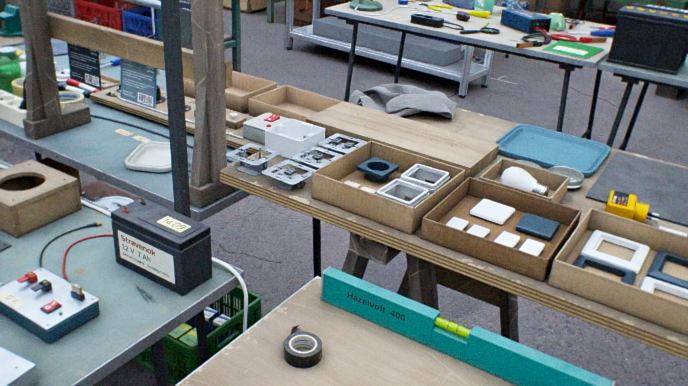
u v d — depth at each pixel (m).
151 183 1.320
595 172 1.250
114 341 0.900
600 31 2.750
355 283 0.919
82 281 1.017
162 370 1.114
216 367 0.824
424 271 1.101
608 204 1.059
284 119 1.514
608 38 2.739
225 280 1.041
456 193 1.073
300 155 1.185
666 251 0.986
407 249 0.990
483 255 0.944
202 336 1.489
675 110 4.296
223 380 0.805
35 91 1.444
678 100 4.490
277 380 0.810
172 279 0.995
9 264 1.045
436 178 1.133
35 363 0.854
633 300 0.844
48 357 0.865
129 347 0.893
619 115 2.494
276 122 1.495
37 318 0.890
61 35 1.406
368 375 0.828
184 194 1.104
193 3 1.111
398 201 1.018
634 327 0.835
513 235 0.992
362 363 0.846
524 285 0.901
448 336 0.858
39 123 1.466
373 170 1.133
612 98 4.442
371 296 0.904
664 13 2.283
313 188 1.080
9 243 1.098
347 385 0.810
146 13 3.981
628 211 1.048
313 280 1.003
